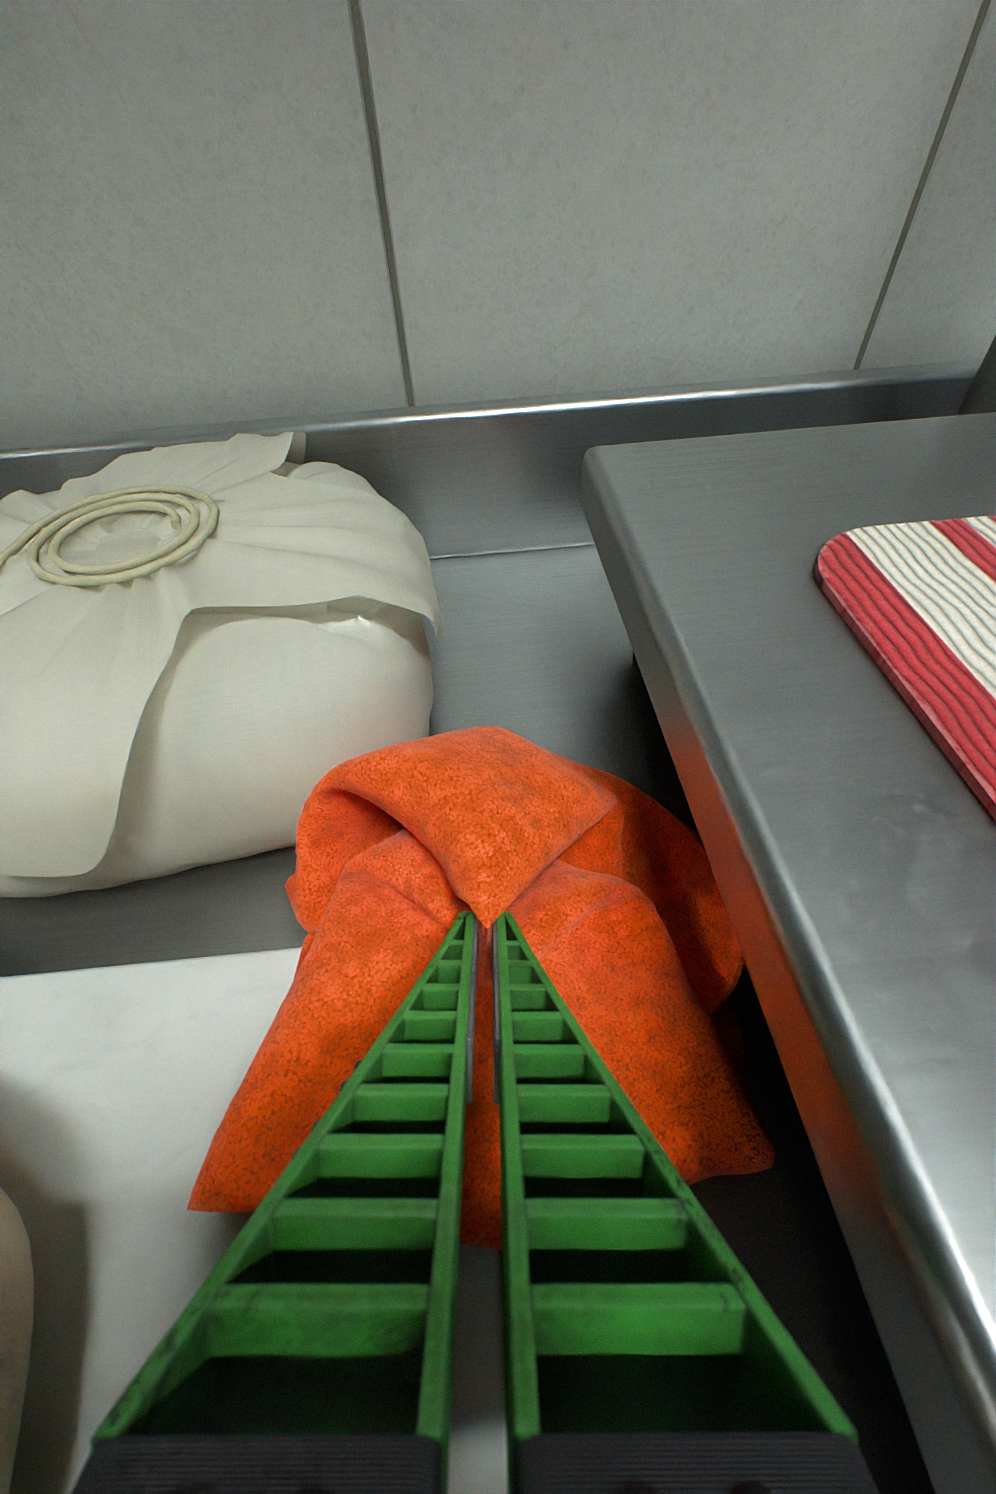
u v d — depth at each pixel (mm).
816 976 107
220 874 230
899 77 247
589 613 325
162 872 214
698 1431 66
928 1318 81
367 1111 94
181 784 183
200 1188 131
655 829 227
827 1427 53
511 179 261
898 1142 90
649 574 189
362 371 311
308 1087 143
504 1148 84
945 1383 79
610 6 227
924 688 146
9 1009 180
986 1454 73
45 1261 141
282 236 269
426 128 247
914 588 172
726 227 279
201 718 176
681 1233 74
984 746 134
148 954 211
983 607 165
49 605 190
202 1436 51
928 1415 83
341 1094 93
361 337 300
